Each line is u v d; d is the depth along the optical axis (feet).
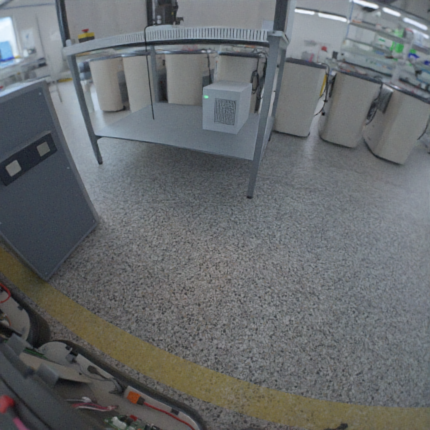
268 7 3.539
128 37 2.348
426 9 10.010
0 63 11.735
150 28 2.301
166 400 1.331
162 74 7.509
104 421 0.811
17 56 12.941
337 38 21.274
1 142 1.459
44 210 2.172
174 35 2.199
